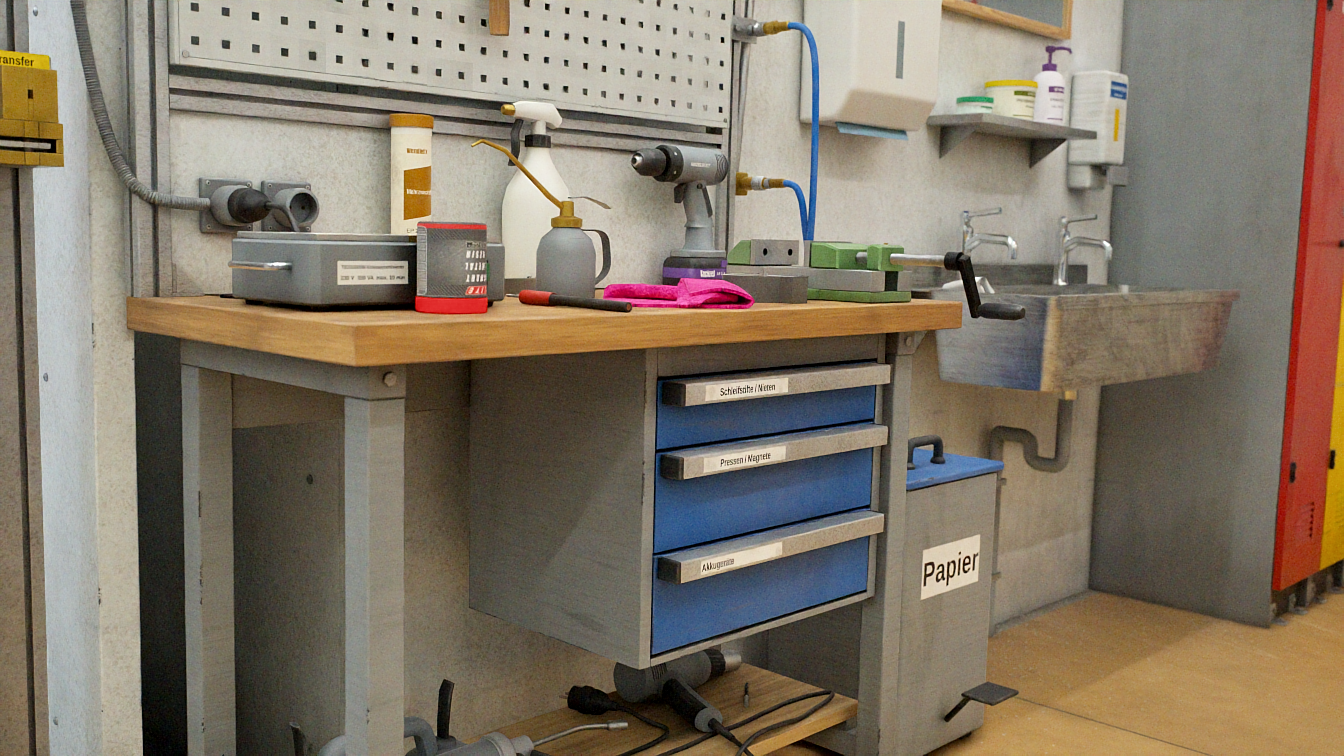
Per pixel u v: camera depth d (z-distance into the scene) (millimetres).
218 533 1529
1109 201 3404
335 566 1870
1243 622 3235
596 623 1621
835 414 1812
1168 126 3293
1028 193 3093
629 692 1956
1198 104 3236
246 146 1563
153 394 2274
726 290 1548
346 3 1613
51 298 1574
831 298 1808
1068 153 3208
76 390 1536
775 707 1964
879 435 1836
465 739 1999
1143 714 2589
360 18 1629
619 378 1564
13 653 1490
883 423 1900
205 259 1539
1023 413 3177
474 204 1817
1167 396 3338
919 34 2474
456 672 1974
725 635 1686
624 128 1997
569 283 1667
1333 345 3288
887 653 1935
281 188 1589
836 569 1849
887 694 1946
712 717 1865
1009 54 2970
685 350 1577
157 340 2249
